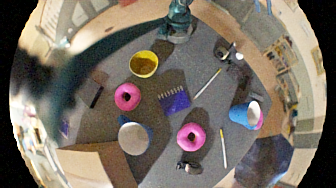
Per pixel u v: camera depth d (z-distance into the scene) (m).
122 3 1.448
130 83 0.335
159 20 0.211
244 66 0.405
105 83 0.363
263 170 0.500
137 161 0.302
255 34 1.256
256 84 0.386
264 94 0.376
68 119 0.317
